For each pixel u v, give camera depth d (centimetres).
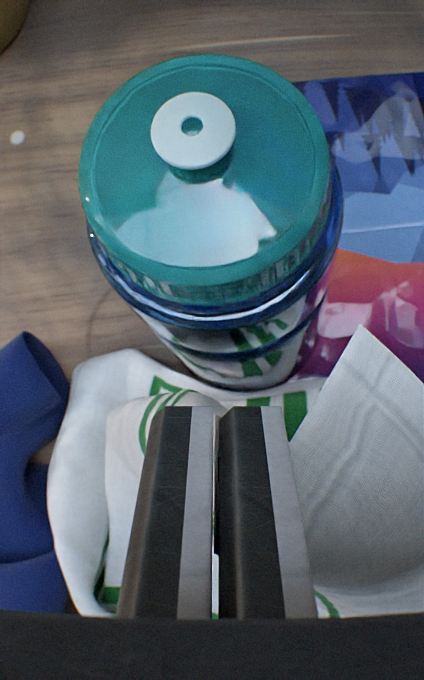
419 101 38.1
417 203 37.2
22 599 32.3
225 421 11.4
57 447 35.0
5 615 5.4
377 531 14.1
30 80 40.7
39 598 32.4
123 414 27.0
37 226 39.1
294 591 7.3
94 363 35.8
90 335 37.8
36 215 39.2
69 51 40.7
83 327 37.9
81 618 5.4
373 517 13.8
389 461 14.0
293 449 13.1
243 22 40.0
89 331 37.9
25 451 34.7
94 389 35.4
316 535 12.8
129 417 24.6
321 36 39.4
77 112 40.0
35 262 38.8
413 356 36.0
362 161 37.8
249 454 10.1
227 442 10.7
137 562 7.9
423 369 35.8
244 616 7.0
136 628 5.3
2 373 34.3
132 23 40.6
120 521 33.7
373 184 37.6
